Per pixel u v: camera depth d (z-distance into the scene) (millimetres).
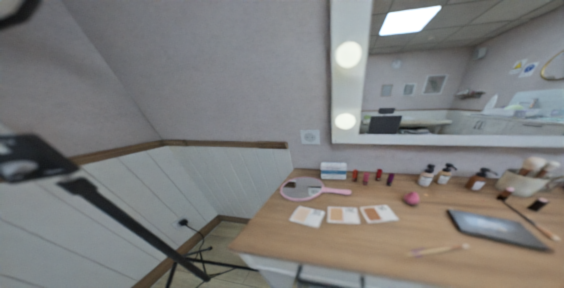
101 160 570
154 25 472
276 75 494
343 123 431
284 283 623
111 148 600
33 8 239
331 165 567
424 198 457
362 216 391
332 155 640
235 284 751
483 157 533
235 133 662
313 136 590
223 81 537
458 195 466
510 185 457
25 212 442
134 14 464
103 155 573
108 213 383
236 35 449
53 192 483
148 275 734
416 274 255
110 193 601
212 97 581
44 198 469
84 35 524
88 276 560
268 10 403
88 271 559
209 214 1055
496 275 250
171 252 526
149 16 460
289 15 402
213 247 954
